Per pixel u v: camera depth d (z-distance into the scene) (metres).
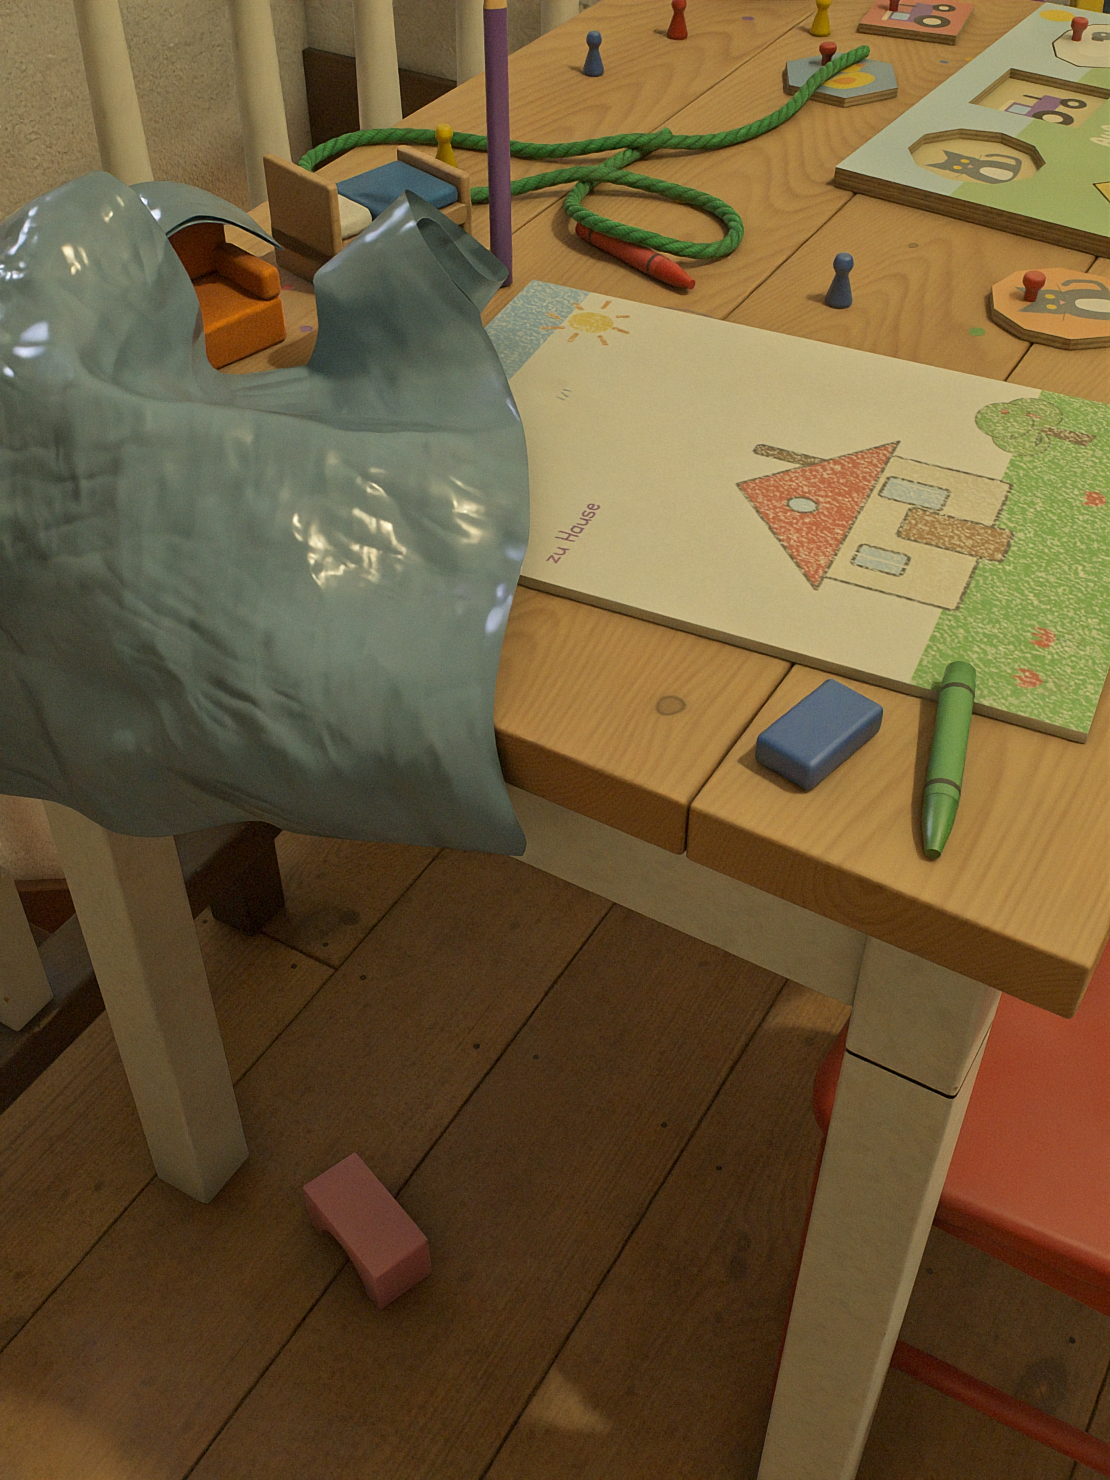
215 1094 0.984
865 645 0.557
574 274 0.770
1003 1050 0.753
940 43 0.995
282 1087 1.094
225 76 2.315
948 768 0.502
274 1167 1.048
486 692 0.536
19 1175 1.044
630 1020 1.136
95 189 0.638
